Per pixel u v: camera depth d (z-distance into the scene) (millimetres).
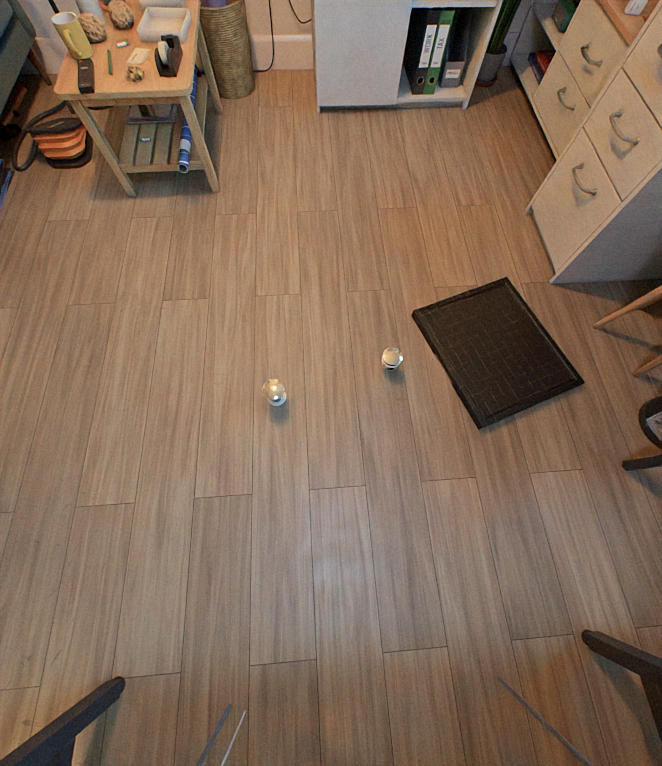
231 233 1467
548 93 1631
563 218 1303
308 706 885
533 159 1681
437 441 1150
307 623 952
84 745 848
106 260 1401
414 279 1397
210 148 1663
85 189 1545
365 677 910
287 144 1685
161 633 937
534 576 1007
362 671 915
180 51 1205
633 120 1001
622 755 862
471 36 1672
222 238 1456
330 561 1010
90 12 1237
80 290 1344
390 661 924
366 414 1180
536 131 1761
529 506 1079
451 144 1710
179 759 842
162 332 1282
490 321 1286
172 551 1012
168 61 1141
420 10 1551
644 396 1226
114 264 1394
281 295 1355
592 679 919
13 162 1573
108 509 1051
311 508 1064
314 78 1835
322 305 1341
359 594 981
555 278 1368
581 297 1381
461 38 1706
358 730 870
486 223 1519
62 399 1178
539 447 1150
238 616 955
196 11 1339
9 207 1496
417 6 1435
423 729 873
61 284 1353
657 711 738
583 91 1426
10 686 888
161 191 1550
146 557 1004
